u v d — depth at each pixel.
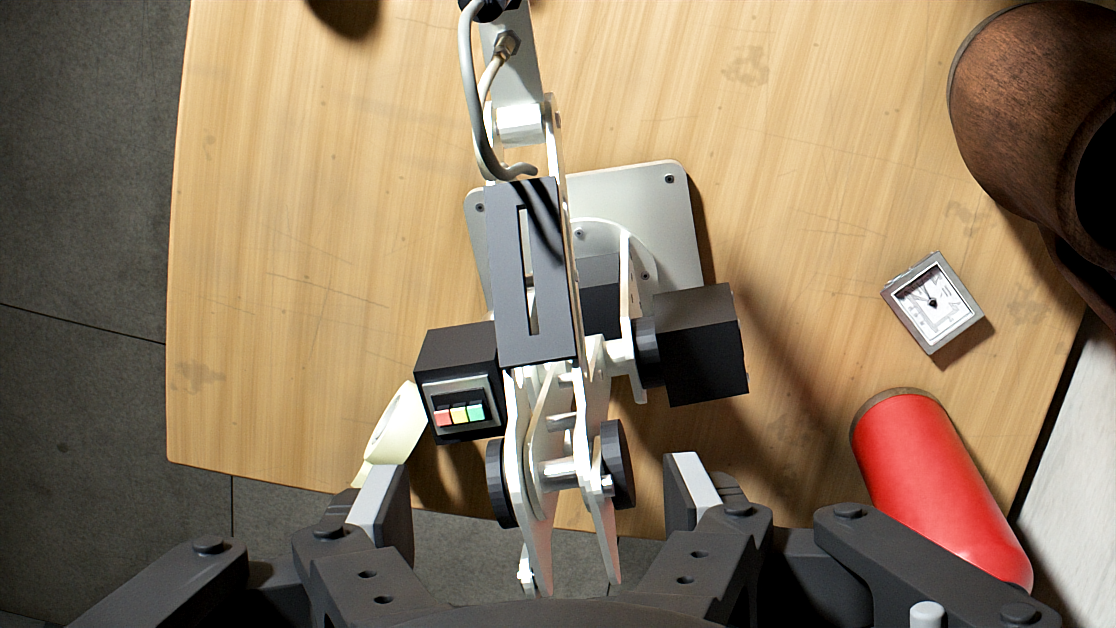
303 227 0.510
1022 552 0.520
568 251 0.383
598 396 0.411
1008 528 0.538
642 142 0.564
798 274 0.618
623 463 0.337
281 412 0.530
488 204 0.359
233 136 0.484
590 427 0.344
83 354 1.084
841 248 0.623
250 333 0.513
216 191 0.487
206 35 0.465
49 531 1.114
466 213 0.530
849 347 0.644
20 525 1.095
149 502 1.162
